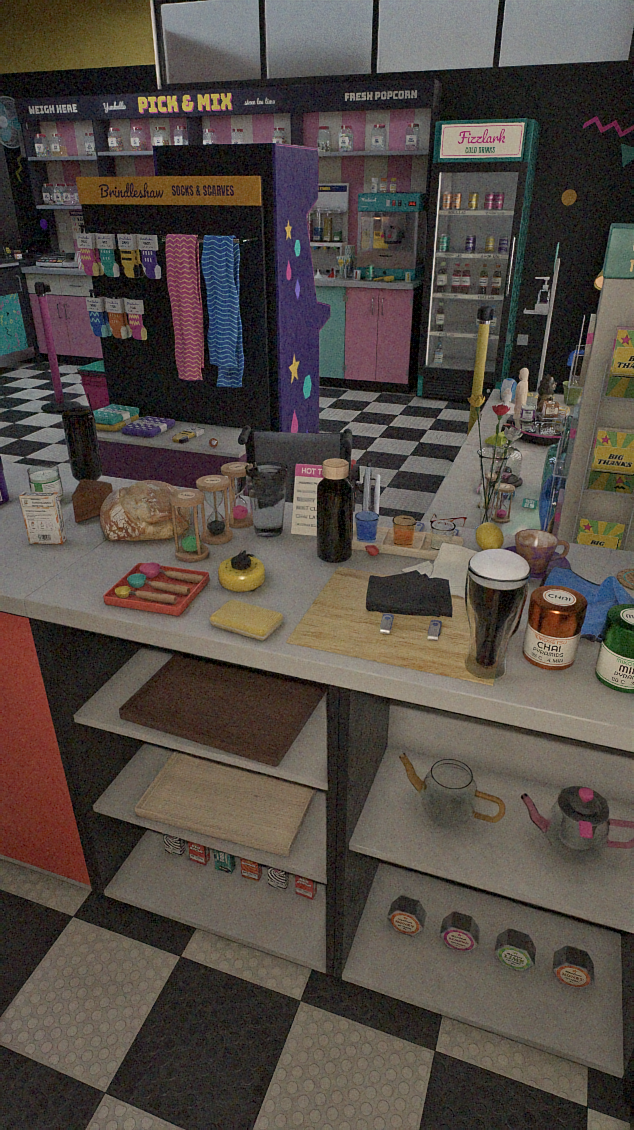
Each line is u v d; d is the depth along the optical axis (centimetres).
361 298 578.6
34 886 180.7
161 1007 154.0
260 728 140.9
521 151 484.8
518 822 138.2
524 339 601.3
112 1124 134.8
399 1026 150.4
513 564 97.8
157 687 152.5
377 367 600.1
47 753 150.7
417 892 167.9
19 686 143.4
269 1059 144.8
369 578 131.0
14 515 160.2
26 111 631.6
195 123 601.3
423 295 549.3
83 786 153.0
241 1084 140.8
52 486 162.9
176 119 616.8
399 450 478.6
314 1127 134.3
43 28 621.6
